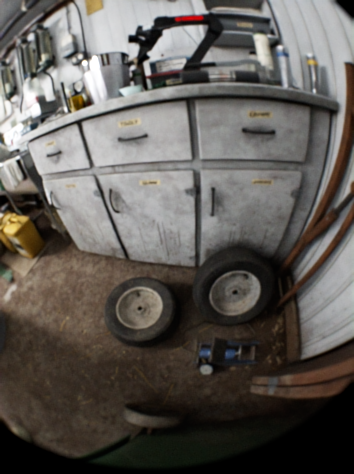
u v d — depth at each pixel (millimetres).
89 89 548
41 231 1584
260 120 394
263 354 416
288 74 285
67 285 977
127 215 770
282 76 304
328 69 195
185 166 579
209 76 399
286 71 282
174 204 661
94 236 955
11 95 1073
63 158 686
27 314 756
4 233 1171
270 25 339
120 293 755
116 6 585
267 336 487
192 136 511
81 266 1118
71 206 860
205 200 610
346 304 170
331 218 300
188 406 295
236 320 545
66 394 336
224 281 633
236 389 311
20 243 1115
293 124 356
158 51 780
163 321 595
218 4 408
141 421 174
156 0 525
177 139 513
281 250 655
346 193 274
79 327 712
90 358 551
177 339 616
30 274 1074
